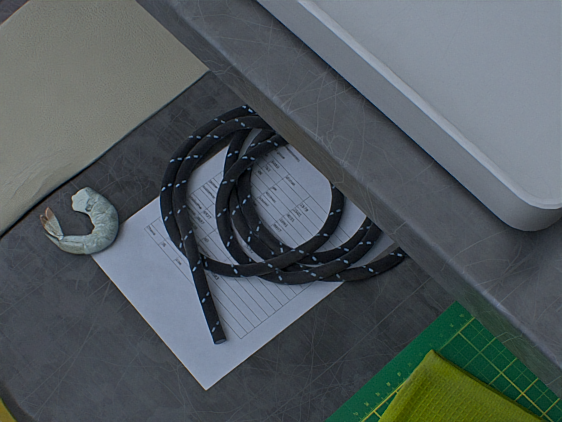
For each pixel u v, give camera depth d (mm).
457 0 529
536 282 484
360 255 1058
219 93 1136
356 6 528
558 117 507
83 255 1076
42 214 1091
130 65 1145
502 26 524
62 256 1076
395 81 467
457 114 508
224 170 1096
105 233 1066
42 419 1020
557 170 498
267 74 519
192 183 1101
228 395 1028
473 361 1035
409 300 1059
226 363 1038
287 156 1111
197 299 1060
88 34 1159
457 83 513
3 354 1041
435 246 490
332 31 477
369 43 521
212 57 537
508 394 1024
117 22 1164
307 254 1056
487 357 1036
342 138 508
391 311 1056
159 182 1102
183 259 1074
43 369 1036
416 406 1004
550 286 483
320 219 1088
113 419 1020
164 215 1079
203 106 1131
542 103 510
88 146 1113
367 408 1020
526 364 497
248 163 1086
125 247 1078
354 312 1055
